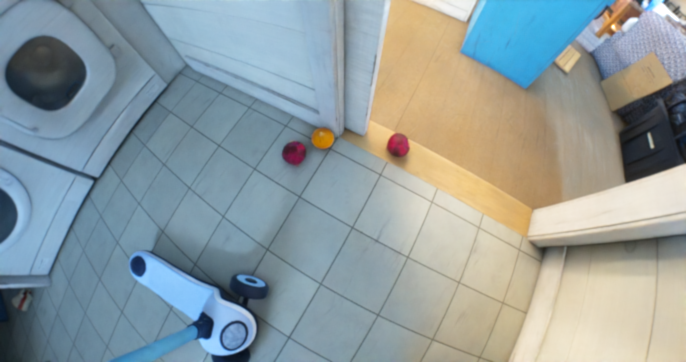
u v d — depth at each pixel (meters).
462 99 0.836
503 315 0.534
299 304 0.561
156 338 0.482
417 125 0.782
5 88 0.219
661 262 0.208
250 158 0.723
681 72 0.432
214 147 0.739
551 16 0.546
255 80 0.712
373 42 0.381
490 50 0.843
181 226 0.630
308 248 0.621
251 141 0.747
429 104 0.819
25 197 0.356
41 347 0.356
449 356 0.497
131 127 0.754
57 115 0.403
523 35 0.684
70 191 0.555
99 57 0.471
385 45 0.946
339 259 0.611
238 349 0.408
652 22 0.549
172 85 0.866
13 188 0.308
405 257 0.613
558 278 0.483
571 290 0.423
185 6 0.474
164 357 0.461
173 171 0.702
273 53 0.519
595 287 0.352
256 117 0.785
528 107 0.842
